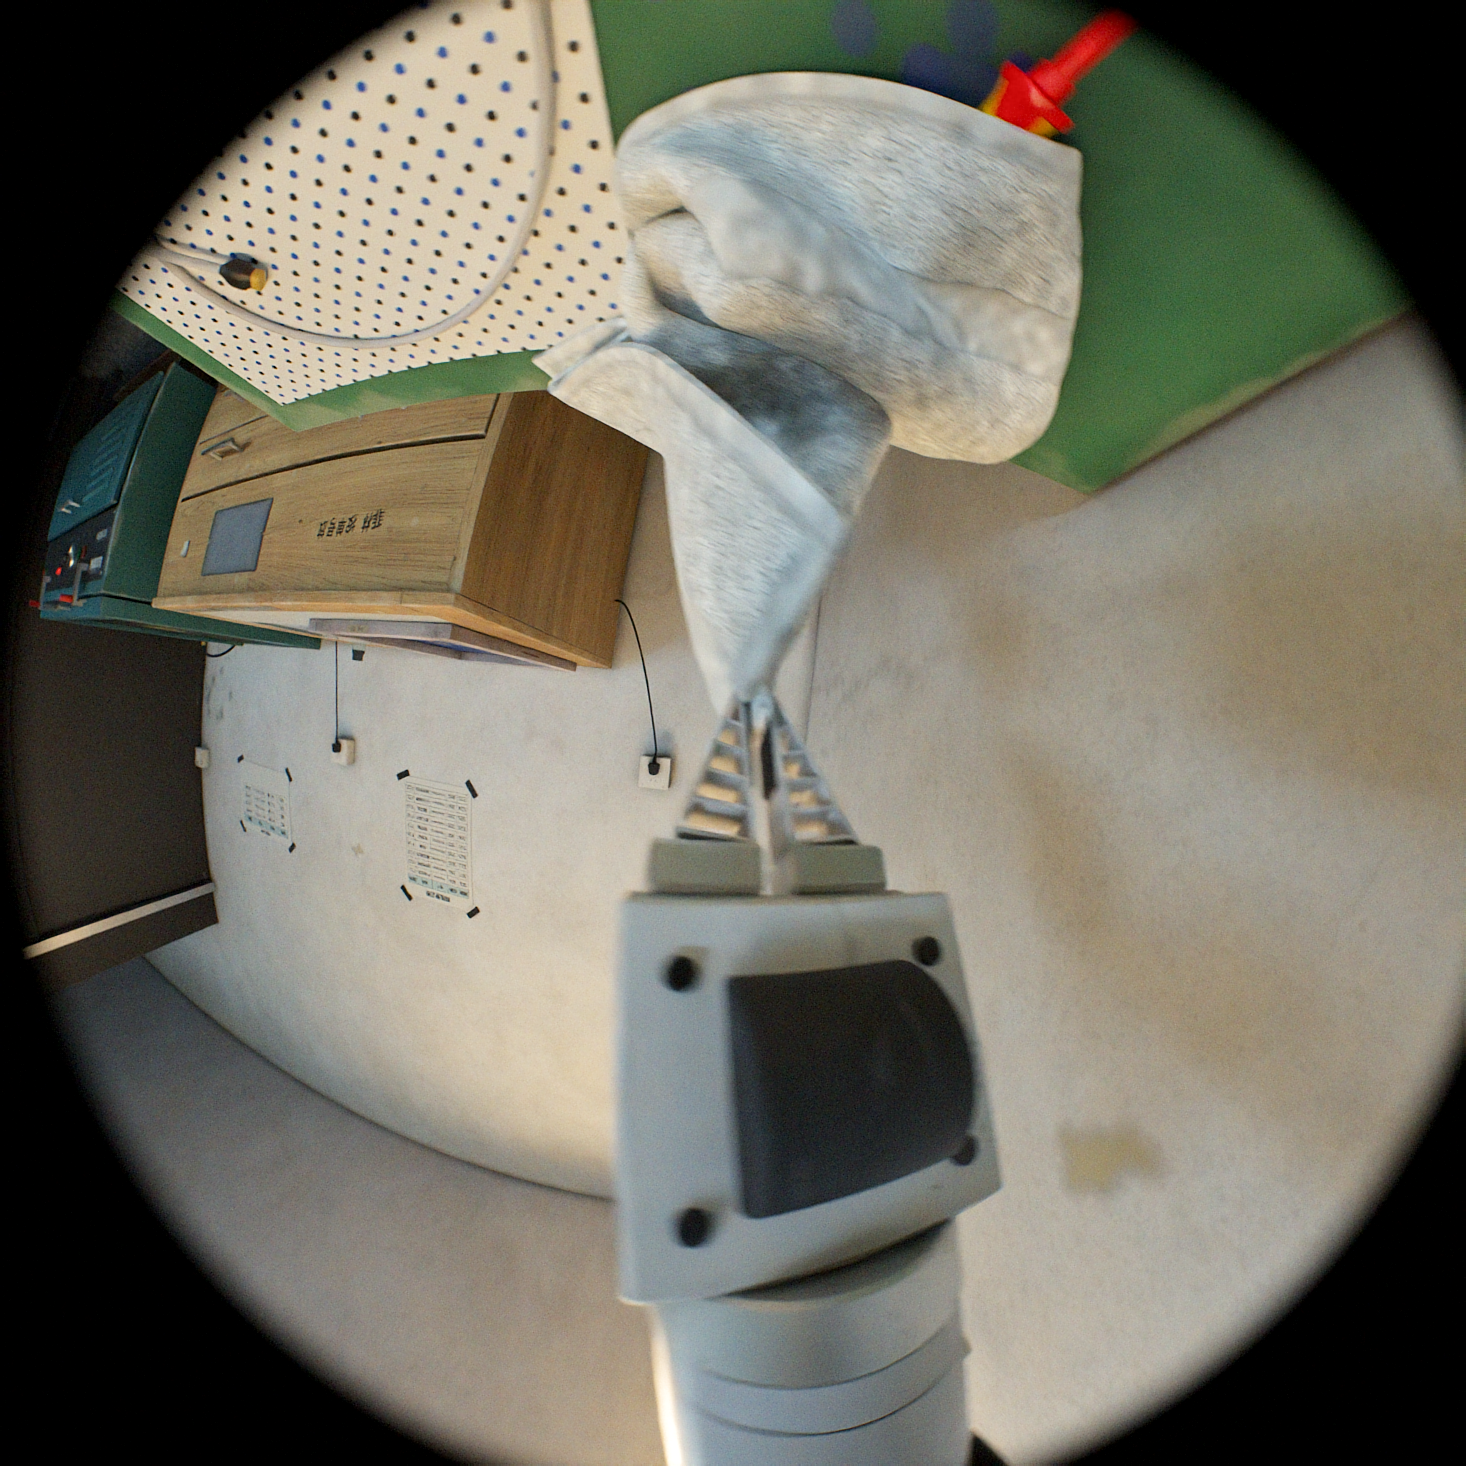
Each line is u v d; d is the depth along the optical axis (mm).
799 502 85
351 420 399
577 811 1171
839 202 71
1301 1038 61
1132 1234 83
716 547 110
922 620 492
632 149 59
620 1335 615
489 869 1149
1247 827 110
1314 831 79
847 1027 51
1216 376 89
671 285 111
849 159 60
